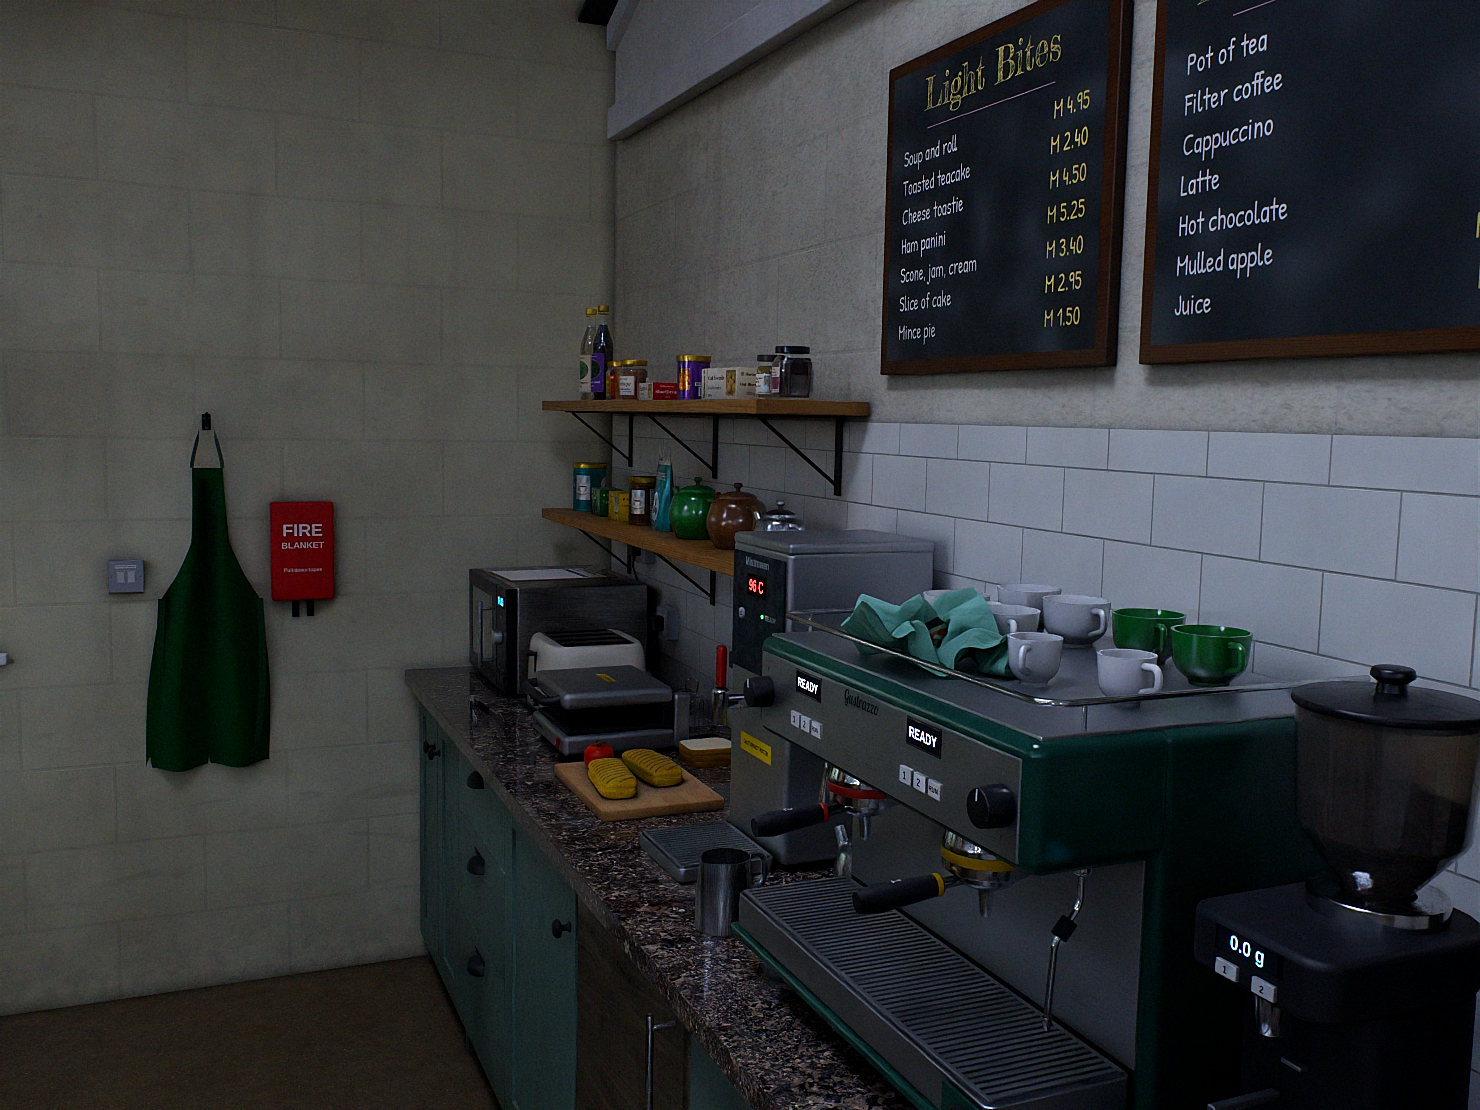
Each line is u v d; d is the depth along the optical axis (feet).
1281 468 5.224
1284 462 5.209
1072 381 6.479
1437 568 4.585
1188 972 4.334
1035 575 6.746
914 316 7.709
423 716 12.543
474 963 10.248
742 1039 5.304
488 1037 10.091
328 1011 11.891
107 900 11.922
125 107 11.337
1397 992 3.660
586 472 12.500
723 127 10.508
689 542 9.707
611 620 11.757
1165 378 5.869
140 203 11.458
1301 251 5.051
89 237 11.327
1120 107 6.026
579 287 13.099
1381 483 4.791
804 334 9.234
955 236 7.286
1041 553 6.695
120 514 11.643
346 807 12.697
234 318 11.855
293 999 12.117
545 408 12.610
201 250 11.690
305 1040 11.338
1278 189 5.149
